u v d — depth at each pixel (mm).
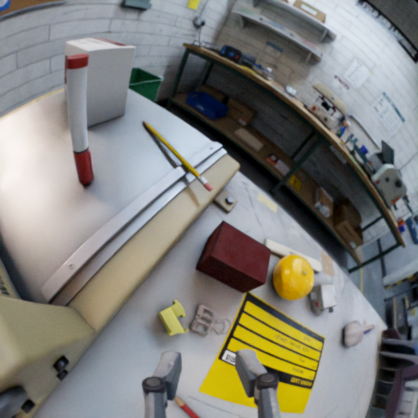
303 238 344
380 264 2447
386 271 2233
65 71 176
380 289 1993
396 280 1865
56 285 106
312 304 259
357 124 1345
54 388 71
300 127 1795
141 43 953
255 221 310
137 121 261
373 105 1088
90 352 124
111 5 476
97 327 115
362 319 299
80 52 128
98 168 188
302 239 340
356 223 1692
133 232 169
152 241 177
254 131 1936
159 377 66
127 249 162
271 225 322
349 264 1823
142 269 158
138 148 230
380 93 950
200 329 185
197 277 219
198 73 1921
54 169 161
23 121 166
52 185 151
